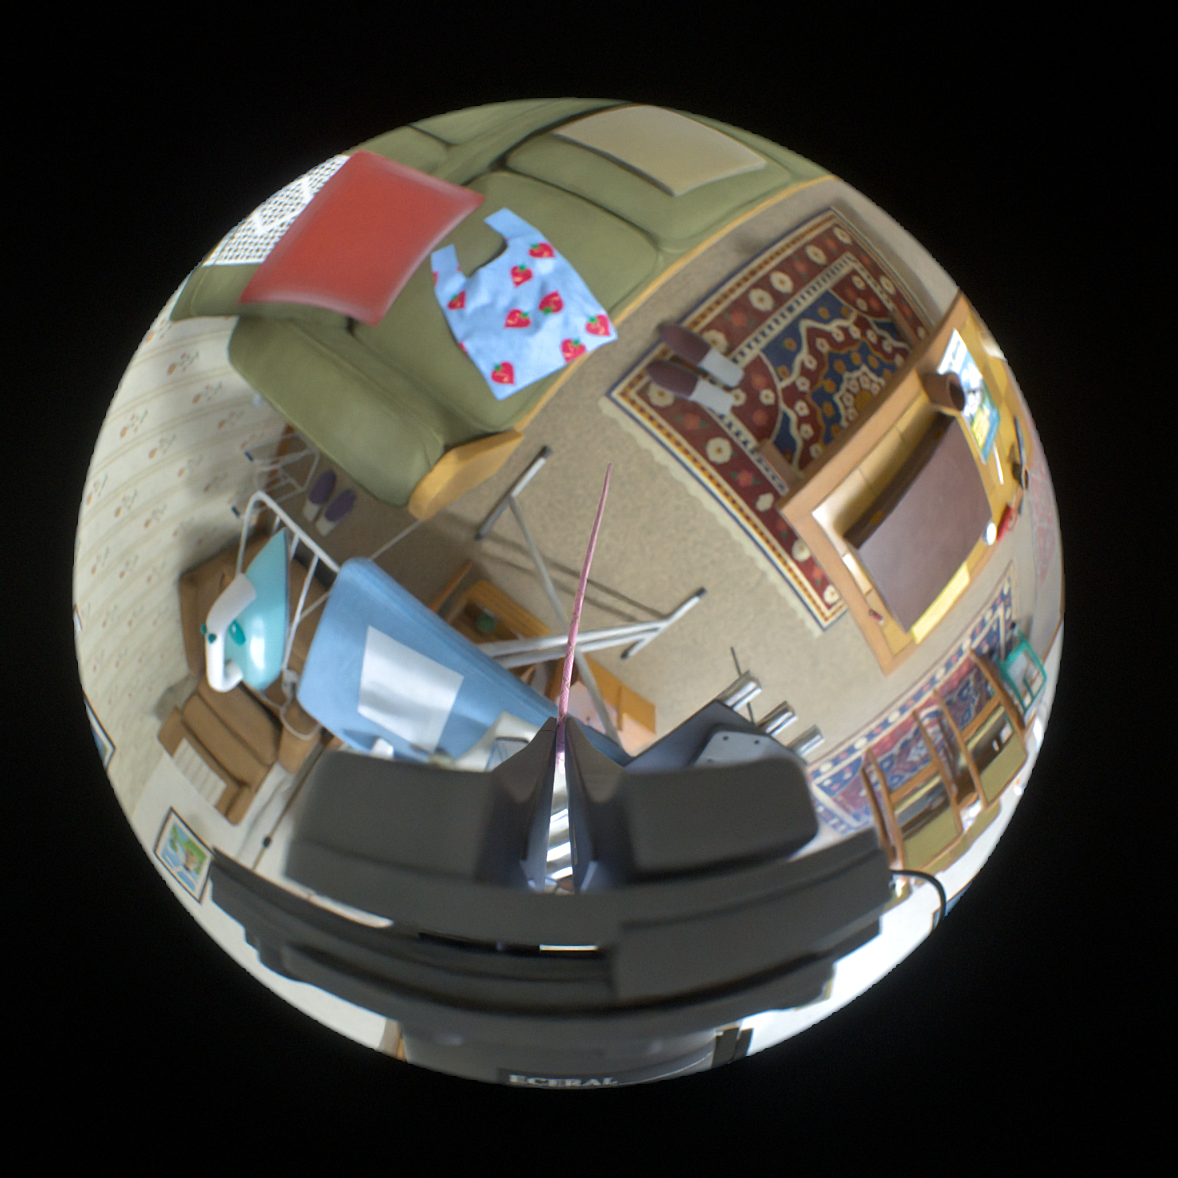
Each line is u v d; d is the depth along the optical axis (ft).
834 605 4.074
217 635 1.030
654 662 4.837
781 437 3.335
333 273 1.351
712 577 4.198
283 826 4.985
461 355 2.195
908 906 3.757
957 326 0.935
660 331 3.012
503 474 3.991
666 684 4.978
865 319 2.391
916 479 1.583
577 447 3.758
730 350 3.020
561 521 4.153
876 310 2.261
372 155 0.598
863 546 1.863
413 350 2.209
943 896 0.188
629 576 4.341
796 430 3.264
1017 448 1.131
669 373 3.117
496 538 4.349
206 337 1.385
